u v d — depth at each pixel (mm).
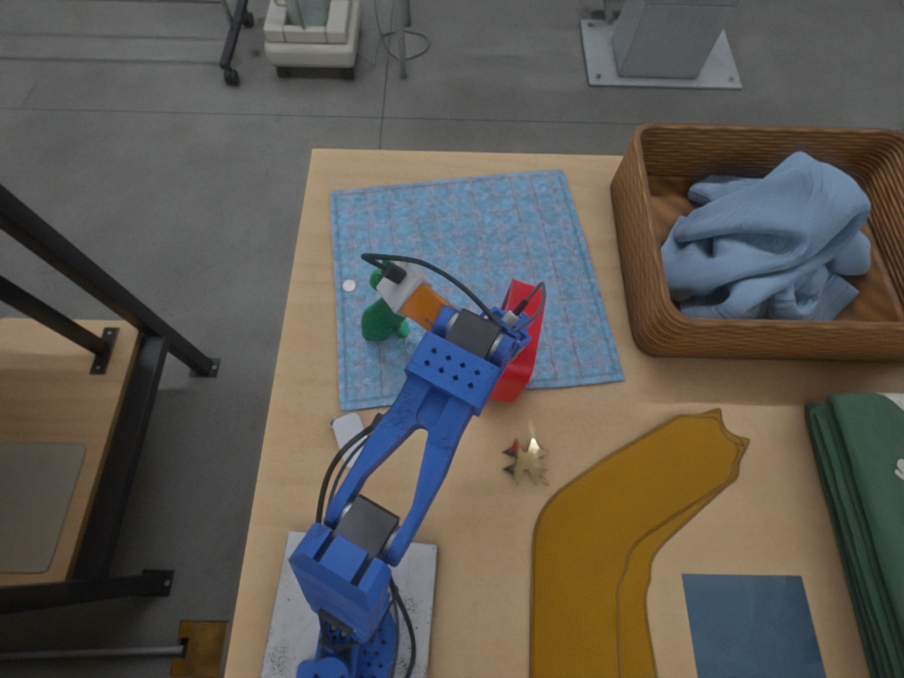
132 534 1267
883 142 637
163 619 1191
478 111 1890
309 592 311
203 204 1693
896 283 629
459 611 487
